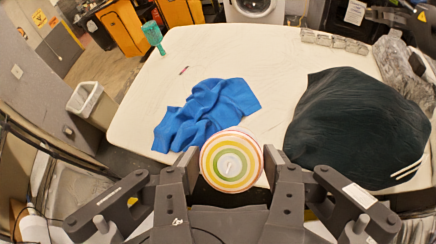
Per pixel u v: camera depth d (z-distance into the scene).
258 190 1.006
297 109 0.397
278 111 0.465
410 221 0.190
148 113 0.560
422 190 0.272
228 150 0.113
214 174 0.115
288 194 0.052
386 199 0.633
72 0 3.300
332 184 0.056
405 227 0.201
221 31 0.735
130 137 0.524
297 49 0.583
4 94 0.386
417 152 0.124
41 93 0.755
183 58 0.678
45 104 0.808
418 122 0.129
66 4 3.130
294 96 0.479
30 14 1.233
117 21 1.338
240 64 0.591
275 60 0.571
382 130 0.187
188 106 0.490
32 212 0.331
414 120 0.137
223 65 0.605
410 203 0.348
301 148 0.290
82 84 1.101
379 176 0.209
